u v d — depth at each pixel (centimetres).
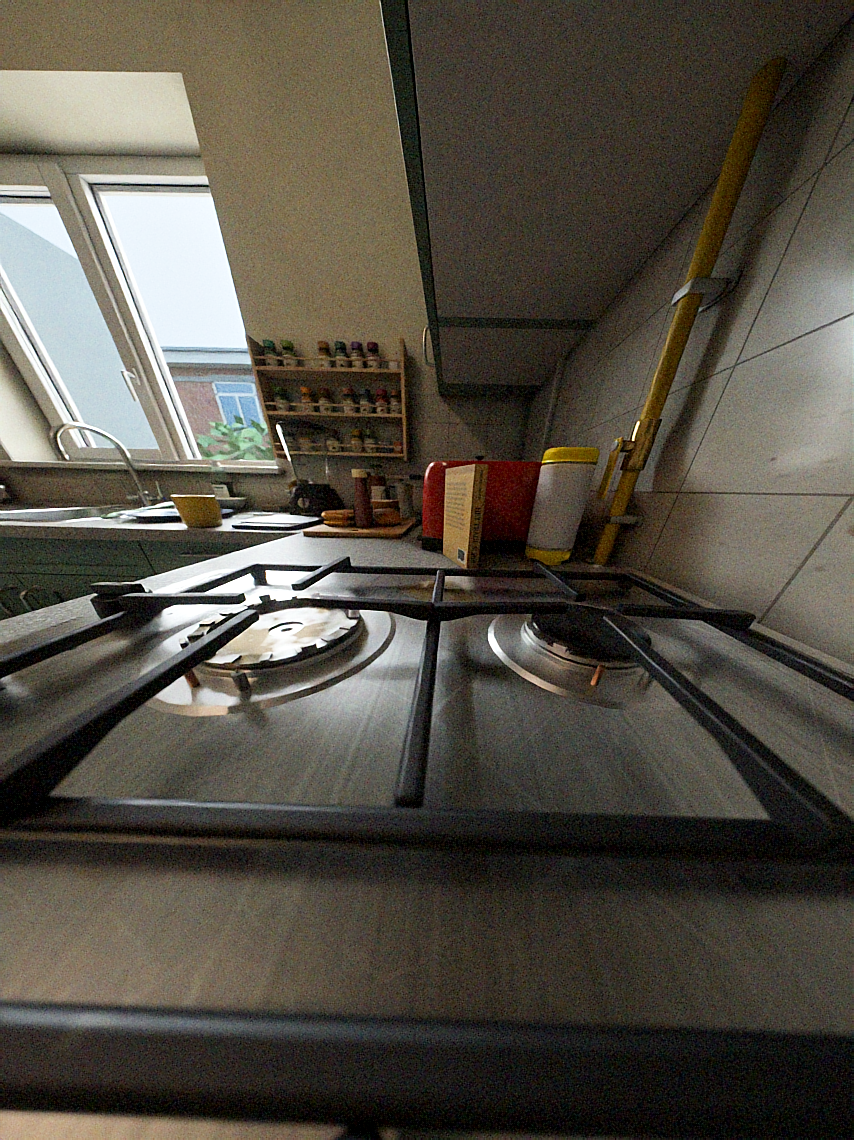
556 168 28.3
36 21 64.9
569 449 33.2
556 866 7.8
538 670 15.9
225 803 7.5
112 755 10.6
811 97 21.1
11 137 81.6
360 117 70.5
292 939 6.4
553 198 31.2
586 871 7.7
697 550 29.0
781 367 22.2
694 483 29.8
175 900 7.0
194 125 71.7
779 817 7.3
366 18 63.9
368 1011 5.6
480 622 21.9
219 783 9.7
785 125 22.8
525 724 12.4
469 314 52.4
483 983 5.9
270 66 67.2
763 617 22.7
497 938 6.5
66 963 6.0
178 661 11.4
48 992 5.7
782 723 12.9
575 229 34.9
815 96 20.9
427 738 9.7
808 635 19.8
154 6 63.7
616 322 46.2
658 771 10.5
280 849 8.0
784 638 21.0
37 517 93.8
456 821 7.2
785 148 22.7
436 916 6.8
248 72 67.7
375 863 7.7
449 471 38.3
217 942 6.3
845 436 18.4
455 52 21.0
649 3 18.7
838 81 19.6
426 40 20.4
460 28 19.9
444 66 21.7
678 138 25.7
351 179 75.5
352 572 30.0
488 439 105.3
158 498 108.3
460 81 22.4
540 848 6.9
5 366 109.8
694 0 18.5
